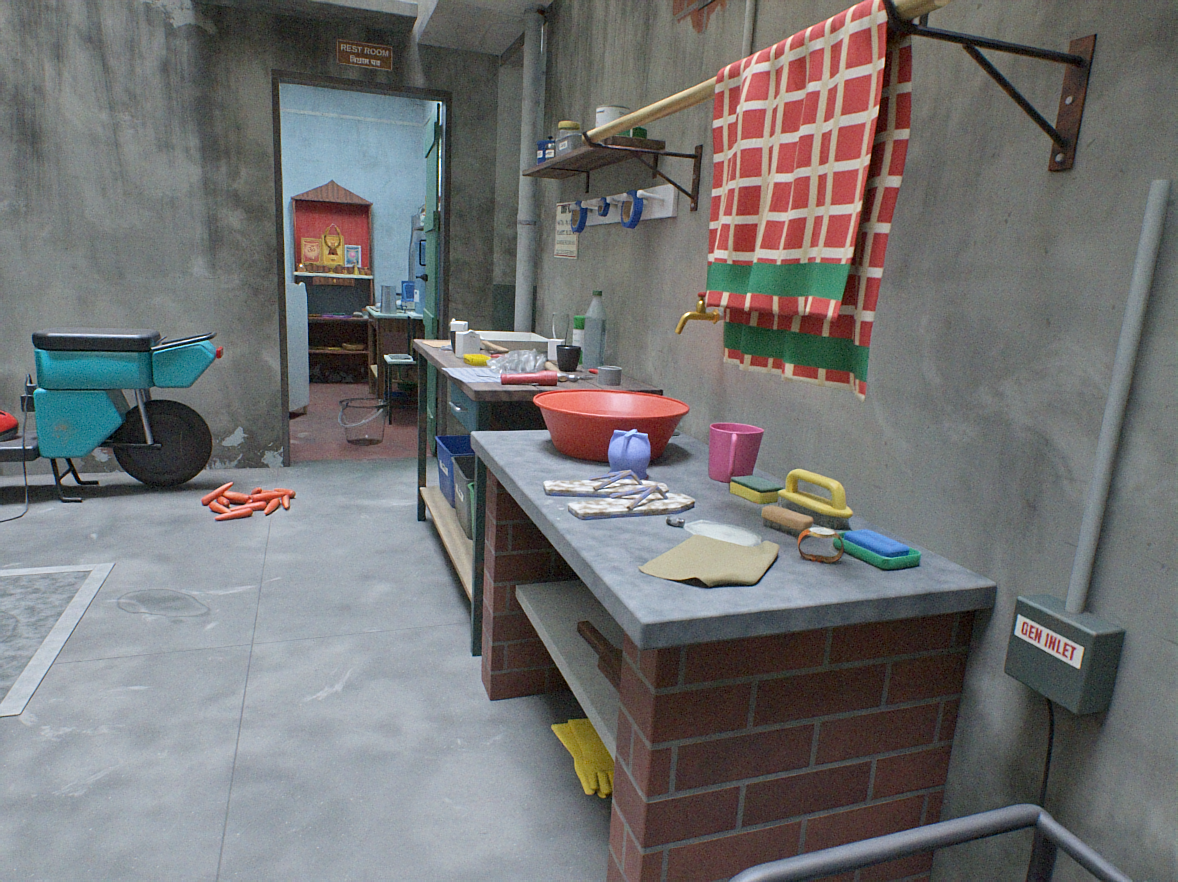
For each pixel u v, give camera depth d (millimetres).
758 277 1205
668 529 1353
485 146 4239
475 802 1696
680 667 1065
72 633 2331
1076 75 1048
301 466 4301
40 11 3484
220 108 3793
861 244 1046
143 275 3843
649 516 1420
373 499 3784
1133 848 1001
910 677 1214
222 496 3594
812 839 1223
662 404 2011
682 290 2184
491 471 1828
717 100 1341
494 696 2090
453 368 2502
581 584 2061
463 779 1769
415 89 4057
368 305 7210
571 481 1569
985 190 1199
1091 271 1039
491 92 4187
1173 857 954
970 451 1237
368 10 3648
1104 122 1018
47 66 3536
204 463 3759
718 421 2005
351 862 1509
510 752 1876
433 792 1720
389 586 2789
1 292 3668
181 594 2633
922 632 1201
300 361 5553
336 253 6974
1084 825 1065
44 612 2448
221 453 4145
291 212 6825
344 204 6937
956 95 1249
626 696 1157
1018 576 1157
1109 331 1017
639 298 2471
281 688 2098
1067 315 1073
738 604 1058
